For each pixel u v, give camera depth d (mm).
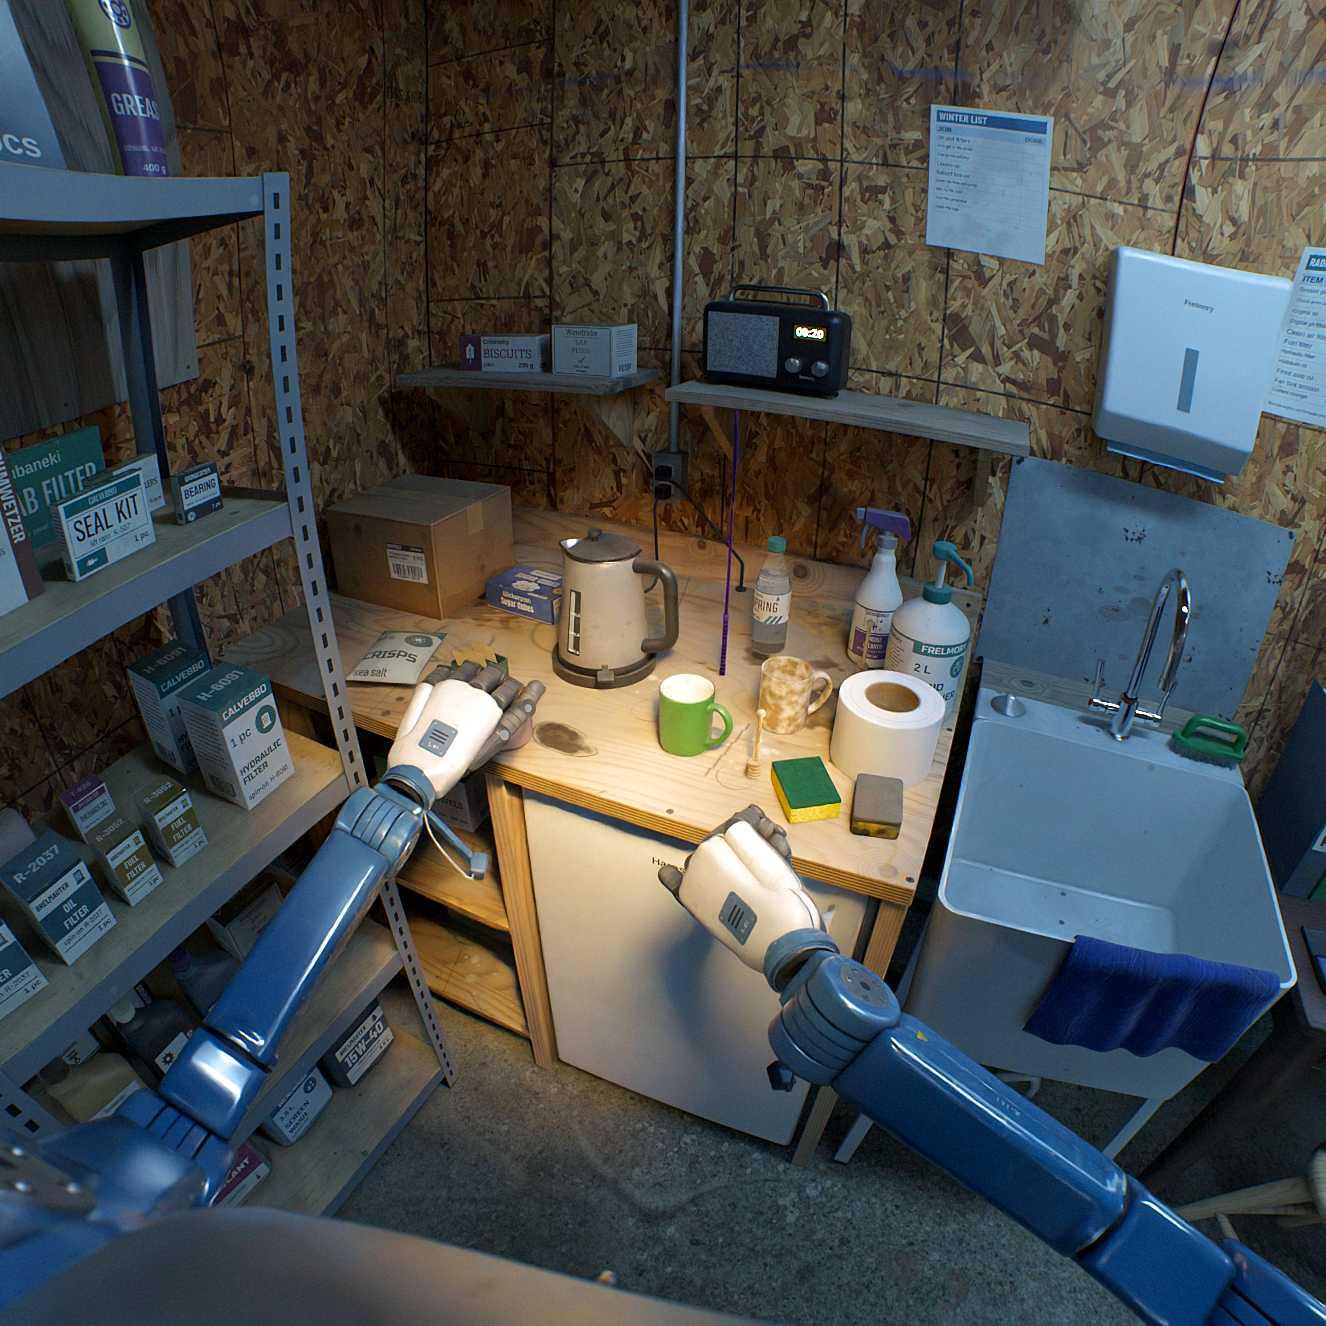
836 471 1453
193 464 1197
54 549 764
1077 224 1025
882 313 1266
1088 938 846
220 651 1371
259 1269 80
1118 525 1247
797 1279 1149
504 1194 1309
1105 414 1070
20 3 710
